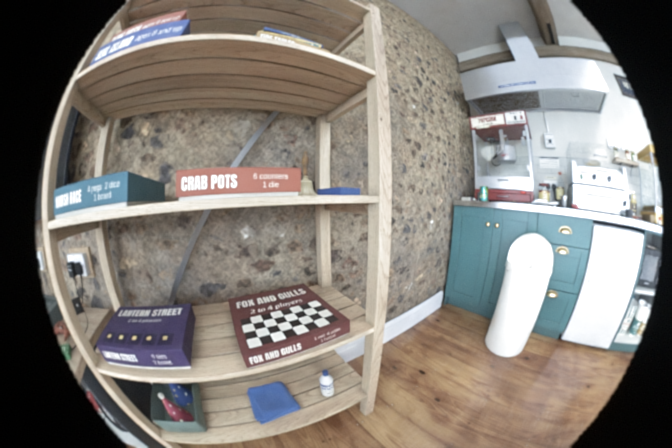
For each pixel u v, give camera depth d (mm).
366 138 904
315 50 313
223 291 610
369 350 524
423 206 1223
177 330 292
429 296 1423
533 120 1072
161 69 192
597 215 444
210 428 261
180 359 237
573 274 608
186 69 242
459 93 1520
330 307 527
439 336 1110
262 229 683
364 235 961
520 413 313
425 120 1177
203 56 227
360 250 958
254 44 248
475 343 955
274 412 414
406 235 1149
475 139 1286
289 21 402
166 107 358
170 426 153
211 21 276
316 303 547
